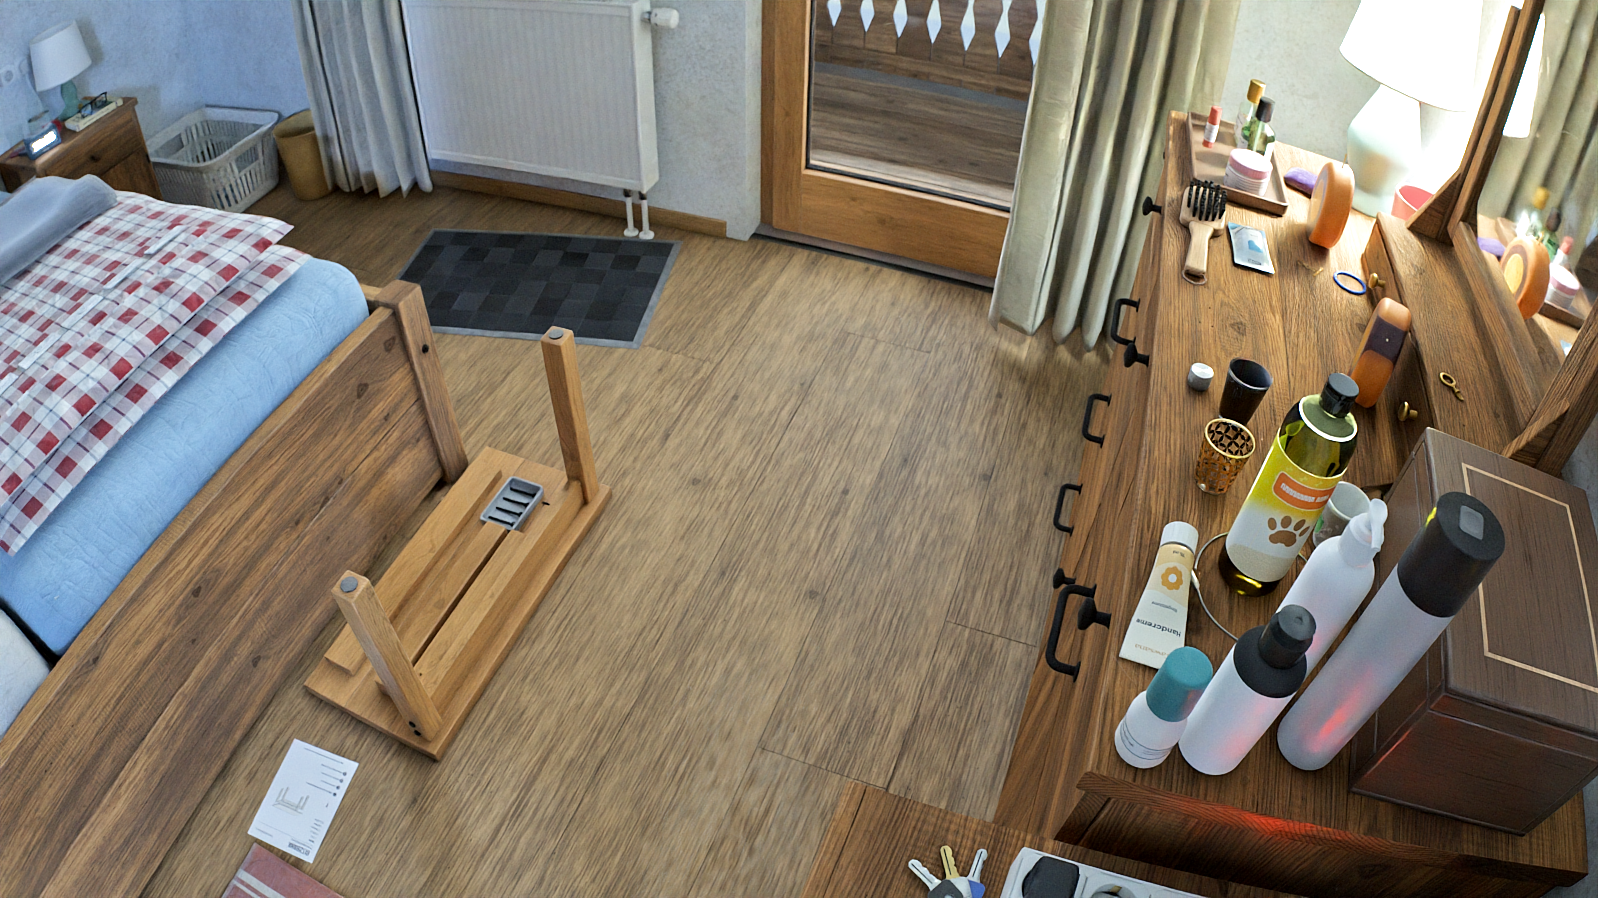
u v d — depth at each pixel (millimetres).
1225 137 1367
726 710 1605
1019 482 2008
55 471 1138
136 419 1247
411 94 2536
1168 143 1341
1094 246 2136
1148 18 1747
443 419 1869
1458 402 797
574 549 1840
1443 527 444
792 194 2587
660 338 2331
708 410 2147
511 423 2104
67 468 1146
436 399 1827
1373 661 513
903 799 708
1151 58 1724
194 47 2868
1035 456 2065
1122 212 1973
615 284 2484
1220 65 1700
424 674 1543
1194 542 733
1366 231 1195
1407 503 663
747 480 1996
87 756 1080
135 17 2560
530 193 2799
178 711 1279
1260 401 844
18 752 941
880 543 1882
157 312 1301
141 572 1178
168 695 1252
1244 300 1038
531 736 1549
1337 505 754
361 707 1533
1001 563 1849
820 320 2395
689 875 1382
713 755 1541
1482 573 435
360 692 1555
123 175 2416
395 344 1668
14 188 2217
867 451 2065
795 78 2338
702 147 2493
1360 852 580
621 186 2528
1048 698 1175
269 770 1448
